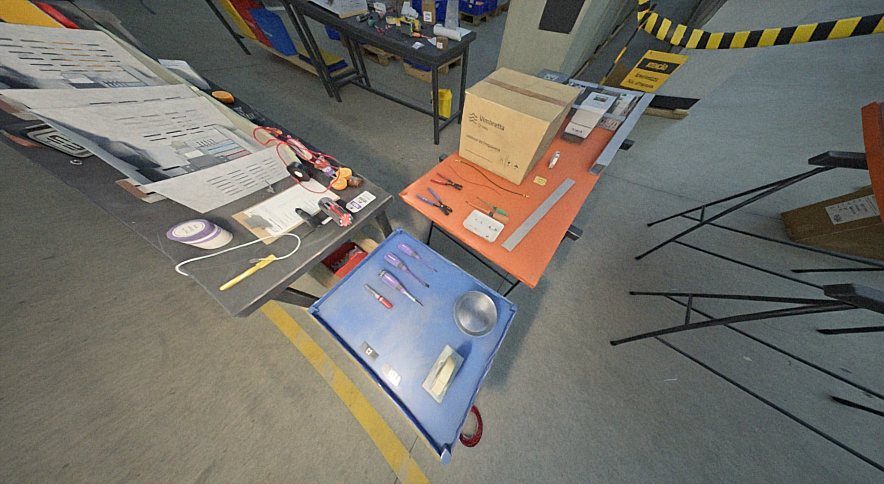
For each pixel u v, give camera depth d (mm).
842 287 788
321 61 2581
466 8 5033
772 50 3722
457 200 909
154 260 1541
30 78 1137
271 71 3236
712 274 1637
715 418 1192
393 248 785
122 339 1295
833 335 1462
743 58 2477
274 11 4487
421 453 1030
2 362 1269
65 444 1107
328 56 3039
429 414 522
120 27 1507
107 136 918
